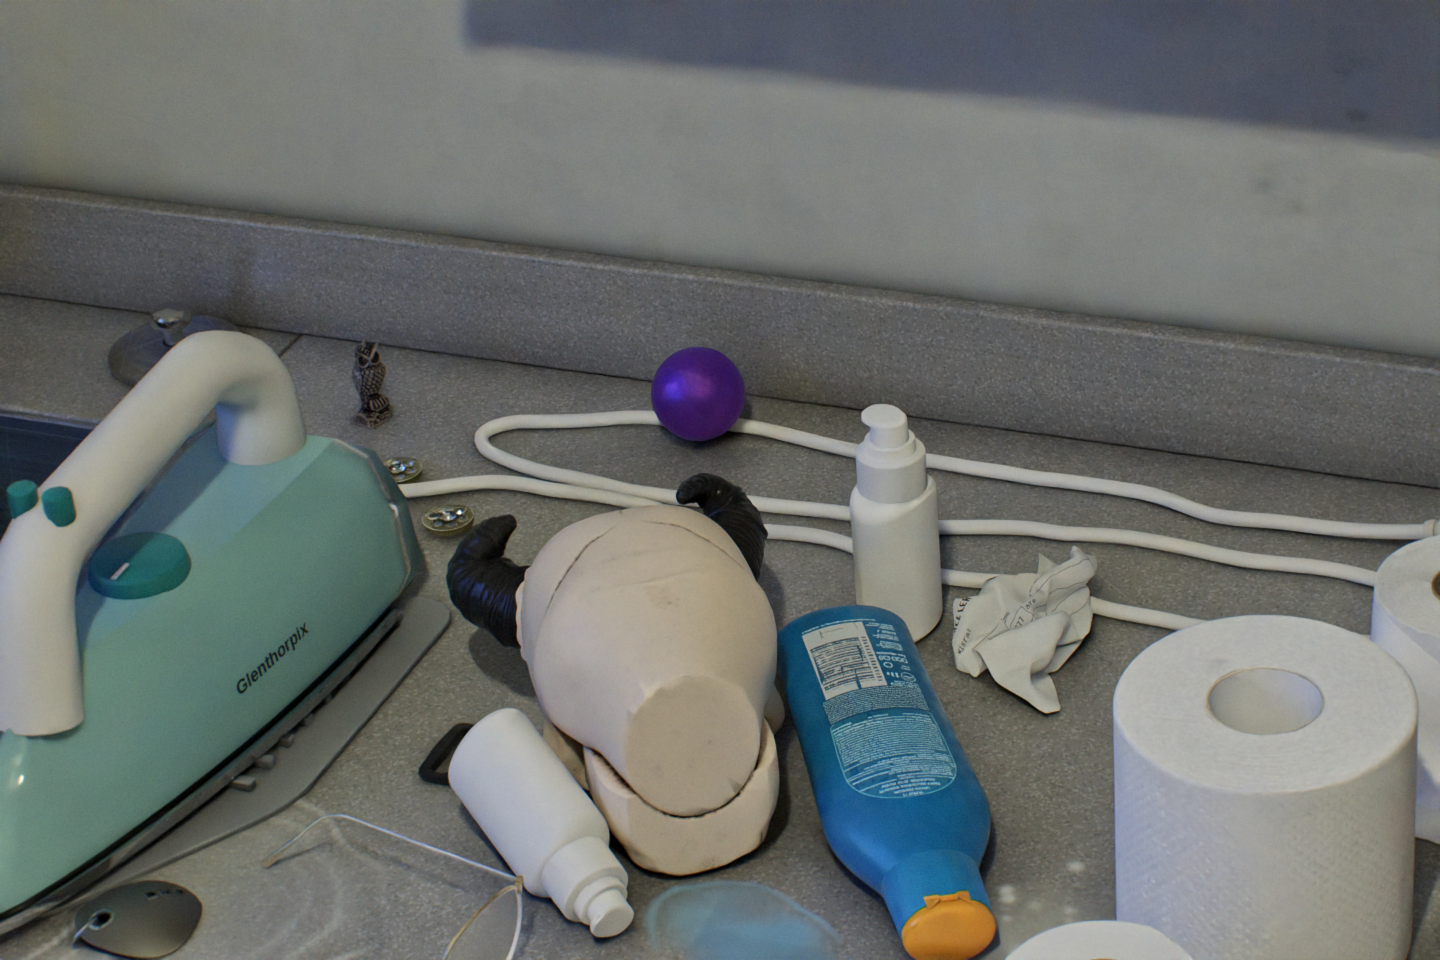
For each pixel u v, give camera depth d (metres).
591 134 1.656
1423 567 1.388
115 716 1.373
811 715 1.389
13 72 1.763
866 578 1.472
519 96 1.660
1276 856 1.224
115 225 1.770
